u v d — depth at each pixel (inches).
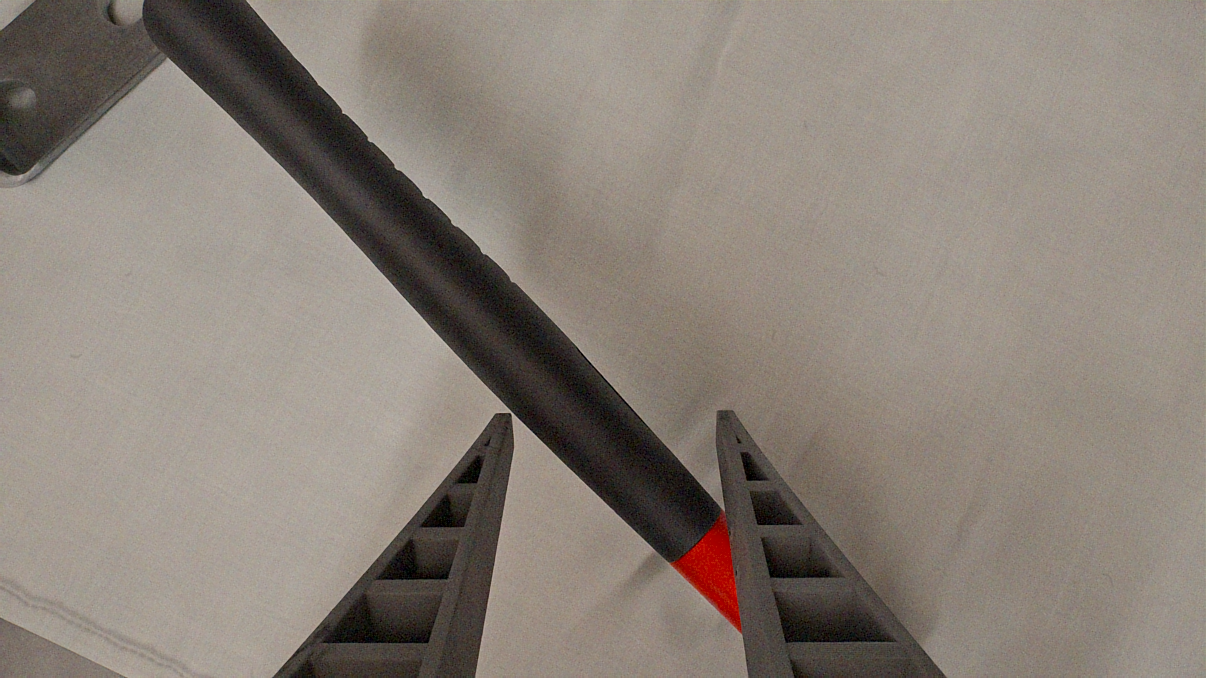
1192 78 12.96
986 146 12.56
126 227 11.39
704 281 11.95
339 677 5.36
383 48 11.96
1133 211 12.62
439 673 5.18
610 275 11.83
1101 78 12.84
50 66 11.28
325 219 11.62
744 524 6.49
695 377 11.78
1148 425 12.25
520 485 11.41
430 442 11.37
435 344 11.53
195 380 11.21
